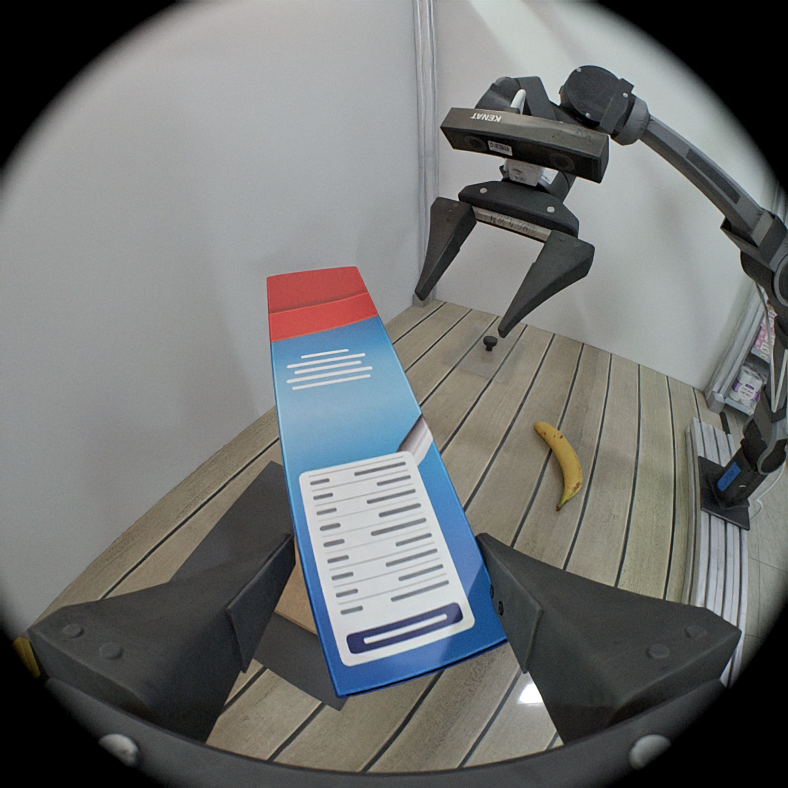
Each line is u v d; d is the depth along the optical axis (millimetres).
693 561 317
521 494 471
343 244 640
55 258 231
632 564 356
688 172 171
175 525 438
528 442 549
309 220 542
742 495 318
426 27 457
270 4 240
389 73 505
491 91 198
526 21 363
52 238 217
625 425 561
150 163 279
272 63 321
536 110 192
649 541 376
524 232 233
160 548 405
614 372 694
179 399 459
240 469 527
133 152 252
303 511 105
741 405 1351
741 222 162
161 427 444
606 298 691
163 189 313
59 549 309
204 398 500
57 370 278
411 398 139
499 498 469
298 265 566
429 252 248
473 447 548
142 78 198
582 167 161
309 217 539
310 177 500
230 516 453
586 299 726
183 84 247
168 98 244
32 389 251
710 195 174
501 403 628
